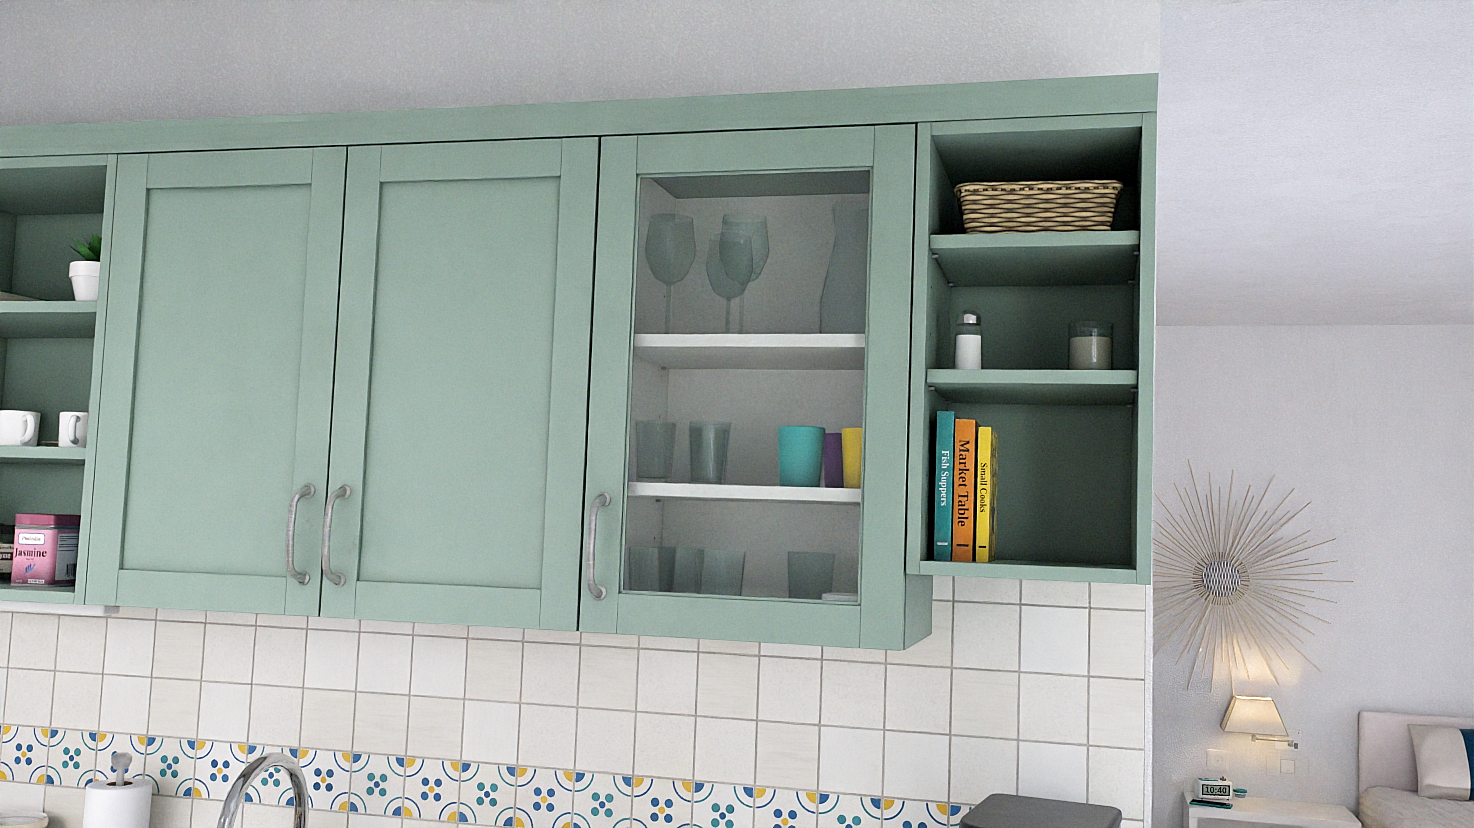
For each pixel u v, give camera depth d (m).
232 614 2.359
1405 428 5.406
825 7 2.194
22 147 2.156
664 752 2.142
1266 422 5.538
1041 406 2.023
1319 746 5.384
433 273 1.970
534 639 2.214
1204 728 5.496
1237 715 5.316
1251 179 3.340
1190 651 5.535
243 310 2.044
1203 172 3.291
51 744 2.427
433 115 1.960
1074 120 1.749
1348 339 5.488
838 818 2.064
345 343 1.987
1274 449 5.521
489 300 1.943
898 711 2.055
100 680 2.414
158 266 2.089
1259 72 2.581
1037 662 2.010
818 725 2.087
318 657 2.310
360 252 1.994
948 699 2.038
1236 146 3.066
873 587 1.760
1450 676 5.289
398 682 2.269
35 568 2.173
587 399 1.886
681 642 2.151
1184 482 5.597
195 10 2.500
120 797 2.235
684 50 2.249
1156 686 5.556
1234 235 3.956
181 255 2.080
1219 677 5.498
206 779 2.343
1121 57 2.067
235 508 2.018
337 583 1.949
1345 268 4.375
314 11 2.436
